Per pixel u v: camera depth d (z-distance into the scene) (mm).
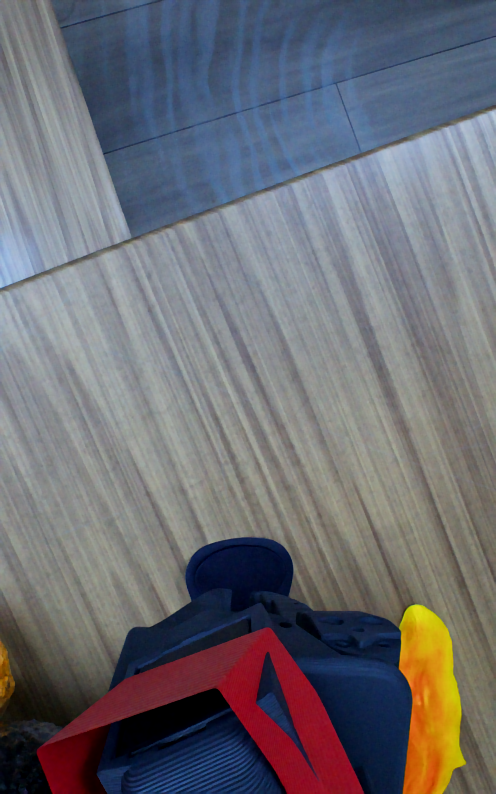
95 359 258
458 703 283
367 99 1063
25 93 533
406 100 1075
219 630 142
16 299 252
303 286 272
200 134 1016
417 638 277
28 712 255
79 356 257
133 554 261
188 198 1014
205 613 178
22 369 253
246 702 105
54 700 257
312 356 273
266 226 269
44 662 256
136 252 260
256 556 263
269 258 269
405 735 154
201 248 264
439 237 282
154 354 262
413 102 1077
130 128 996
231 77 1023
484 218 286
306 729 116
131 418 260
